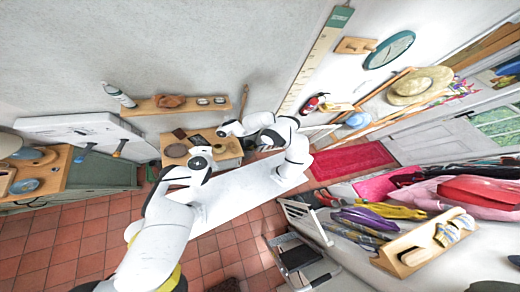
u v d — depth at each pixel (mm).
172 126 1037
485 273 493
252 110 1086
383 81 1132
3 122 654
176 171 481
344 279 765
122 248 1252
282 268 862
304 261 892
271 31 542
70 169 889
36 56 445
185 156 1028
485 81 1341
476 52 1200
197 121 1052
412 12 605
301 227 1247
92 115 710
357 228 951
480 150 1603
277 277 1346
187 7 417
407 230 858
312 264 949
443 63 1321
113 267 1184
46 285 1073
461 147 1727
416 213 895
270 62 683
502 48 1192
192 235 773
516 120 1372
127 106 647
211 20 462
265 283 1309
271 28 531
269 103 1046
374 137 2465
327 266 895
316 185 1910
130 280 209
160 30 455
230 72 685
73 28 402
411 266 539
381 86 1132
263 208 1637
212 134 1164
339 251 854
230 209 873
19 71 473
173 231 281
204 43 526
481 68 1318
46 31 395
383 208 1093
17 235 1176
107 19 401
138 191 1494
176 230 287
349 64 835
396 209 1018
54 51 443
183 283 270
